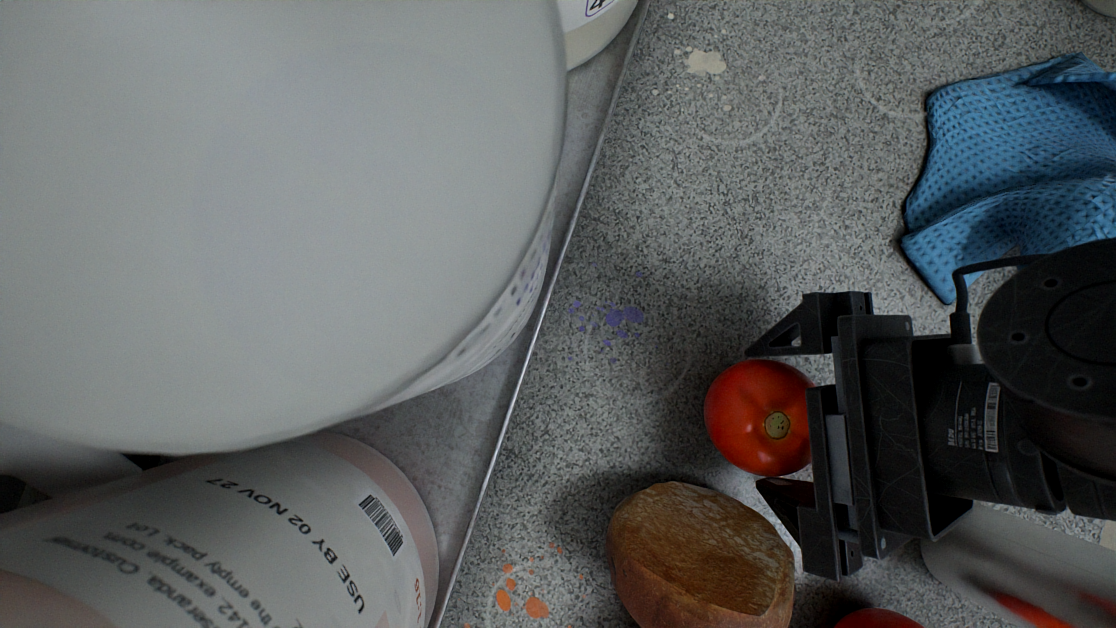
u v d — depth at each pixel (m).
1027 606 0.248
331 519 0.190
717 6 0.342
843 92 0.339
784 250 0.334
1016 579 0.254
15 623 0.123
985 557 0.273
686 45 0.340
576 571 0.324
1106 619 0.215
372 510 0.220
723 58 0.340
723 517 0.283
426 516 0.286
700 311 0.332
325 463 0.229
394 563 0.211
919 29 0.341
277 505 0.176
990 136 0.331
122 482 0.177
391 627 0.190
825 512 0.224
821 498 0.225
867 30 0.341
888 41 0.341
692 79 0.339
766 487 0.270
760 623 0.227
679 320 0.332
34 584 0.124
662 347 0.331
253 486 0.180
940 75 0.340
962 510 0.226
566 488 0.327
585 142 0.297
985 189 0.328
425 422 0.289
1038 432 0.152
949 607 0.324
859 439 0.212
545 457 0.328
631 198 0.336
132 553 0.123
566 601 0.323
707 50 0.340
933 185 0.331
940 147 0.332
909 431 0.200
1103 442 0.131
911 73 0.340
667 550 0.258
